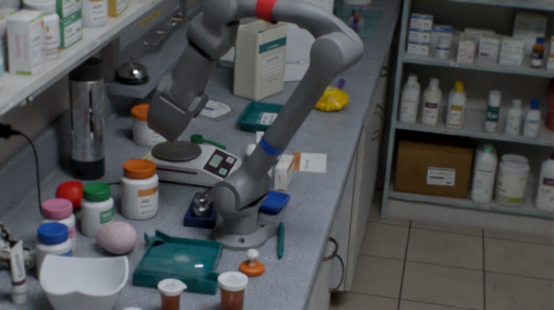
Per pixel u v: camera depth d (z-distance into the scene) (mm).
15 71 1486
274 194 1970
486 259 3716
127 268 1524
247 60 2534
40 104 1993
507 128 3783
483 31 3835
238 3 1626
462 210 3954
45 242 1596
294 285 1662
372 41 3198
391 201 3997
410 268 3614
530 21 3791
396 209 4007
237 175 1736
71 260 1559
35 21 1476
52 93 2049
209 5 1637
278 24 2602
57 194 1842
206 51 1685
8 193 1841
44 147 1987
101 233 1713
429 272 3593
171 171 2017
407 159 3910
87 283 1566
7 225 1813
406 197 3950
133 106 2471
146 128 2199
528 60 3786
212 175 2004
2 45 1484
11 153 1884
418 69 4032
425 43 3757
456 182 3918
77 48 1637
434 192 3949
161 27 2692
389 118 4157
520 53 3688
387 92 4061
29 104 1939
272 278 1681
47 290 1467
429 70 4025
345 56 1534
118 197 1955
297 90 1620
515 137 3767
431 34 3882
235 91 2587
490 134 3782
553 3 3579
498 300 3428
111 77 2327
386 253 3717
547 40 3887
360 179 3044
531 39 3817
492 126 3789
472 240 3862
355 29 3098
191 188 2016
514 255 3760
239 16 1638
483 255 3750
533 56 3678
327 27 1574
